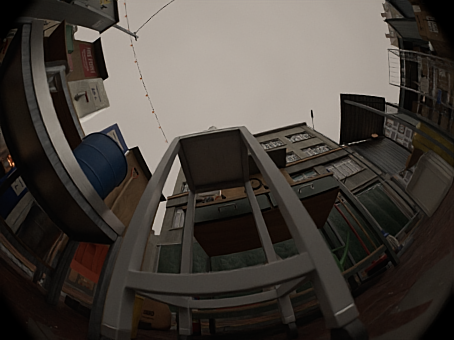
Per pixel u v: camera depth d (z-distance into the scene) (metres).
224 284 0.167
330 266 0.153
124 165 0.519
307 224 0.229
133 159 1.569
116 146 0.475
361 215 0.650
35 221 0.221
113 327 0.083
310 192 0.895
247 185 0.881
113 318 0.097
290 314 0.286
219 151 0.820
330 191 0.874
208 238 0.985
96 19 0.444
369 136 2.408
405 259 0.242
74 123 0.475
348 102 1.902
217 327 0.735
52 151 0.176
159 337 0.330
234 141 0.796
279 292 0.344
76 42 0.482
